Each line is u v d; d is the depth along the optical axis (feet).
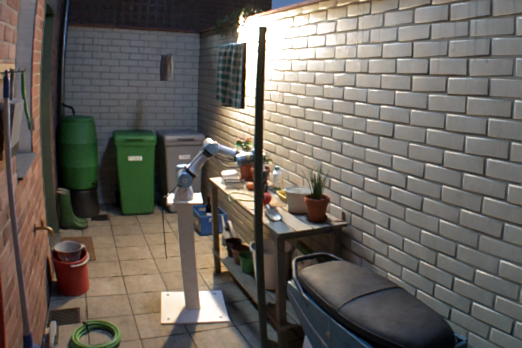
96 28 14.196
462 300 5.626
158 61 15.735
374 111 7.356
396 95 6.906
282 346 7.212
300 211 8.258
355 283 5.214
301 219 7.928
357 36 7.818
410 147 6.615
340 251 7.925
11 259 4.588
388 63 7.092
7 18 4.640
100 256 10.028
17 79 7.034
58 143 13.392
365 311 4.625
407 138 6.679
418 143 6.488
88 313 7.210
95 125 14.290
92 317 7.106
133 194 13.731
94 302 7.685
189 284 8.274
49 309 7.002
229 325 7.960
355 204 7.735
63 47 13.180
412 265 6.480
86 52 14.005
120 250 10.709
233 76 7.133
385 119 7.111
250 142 10.917
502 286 5.111
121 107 14.898
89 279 8.634
